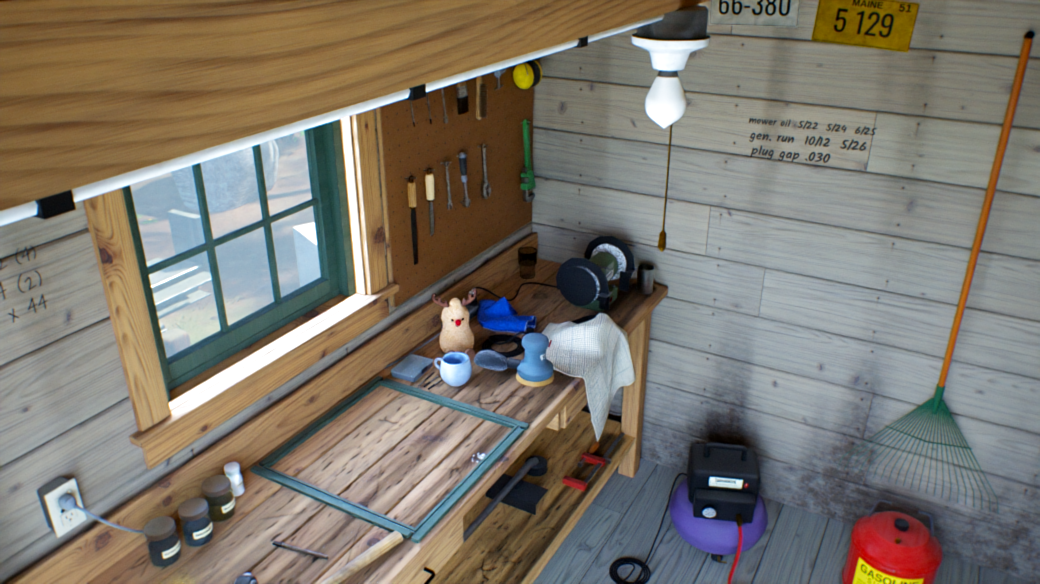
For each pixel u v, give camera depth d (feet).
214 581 6.028
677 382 11.324
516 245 11.018
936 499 10.063
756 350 10.536
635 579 9.971
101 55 1.306
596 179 10.764
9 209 1.273
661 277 10.828
